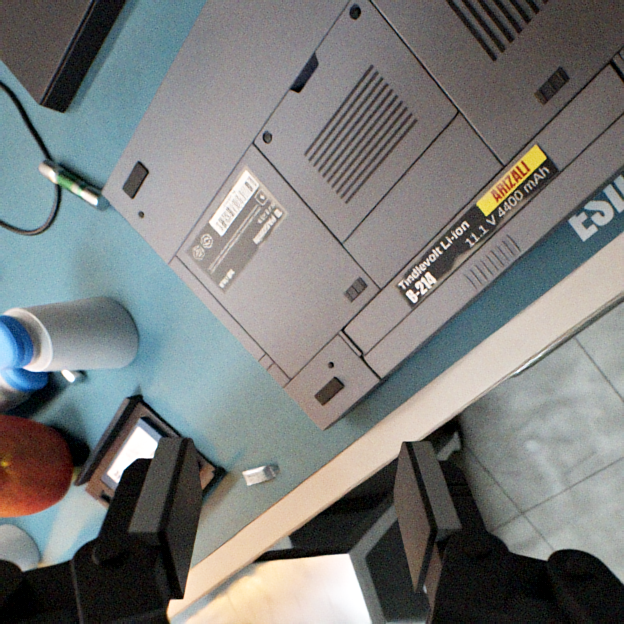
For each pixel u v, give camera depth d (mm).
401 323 356
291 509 490
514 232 313
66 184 402
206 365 449
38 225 440
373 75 300
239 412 460
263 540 517
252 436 466
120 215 415
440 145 305
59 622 92
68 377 484
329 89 310
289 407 442
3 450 446
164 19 347
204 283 386
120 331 440
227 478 495
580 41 268
